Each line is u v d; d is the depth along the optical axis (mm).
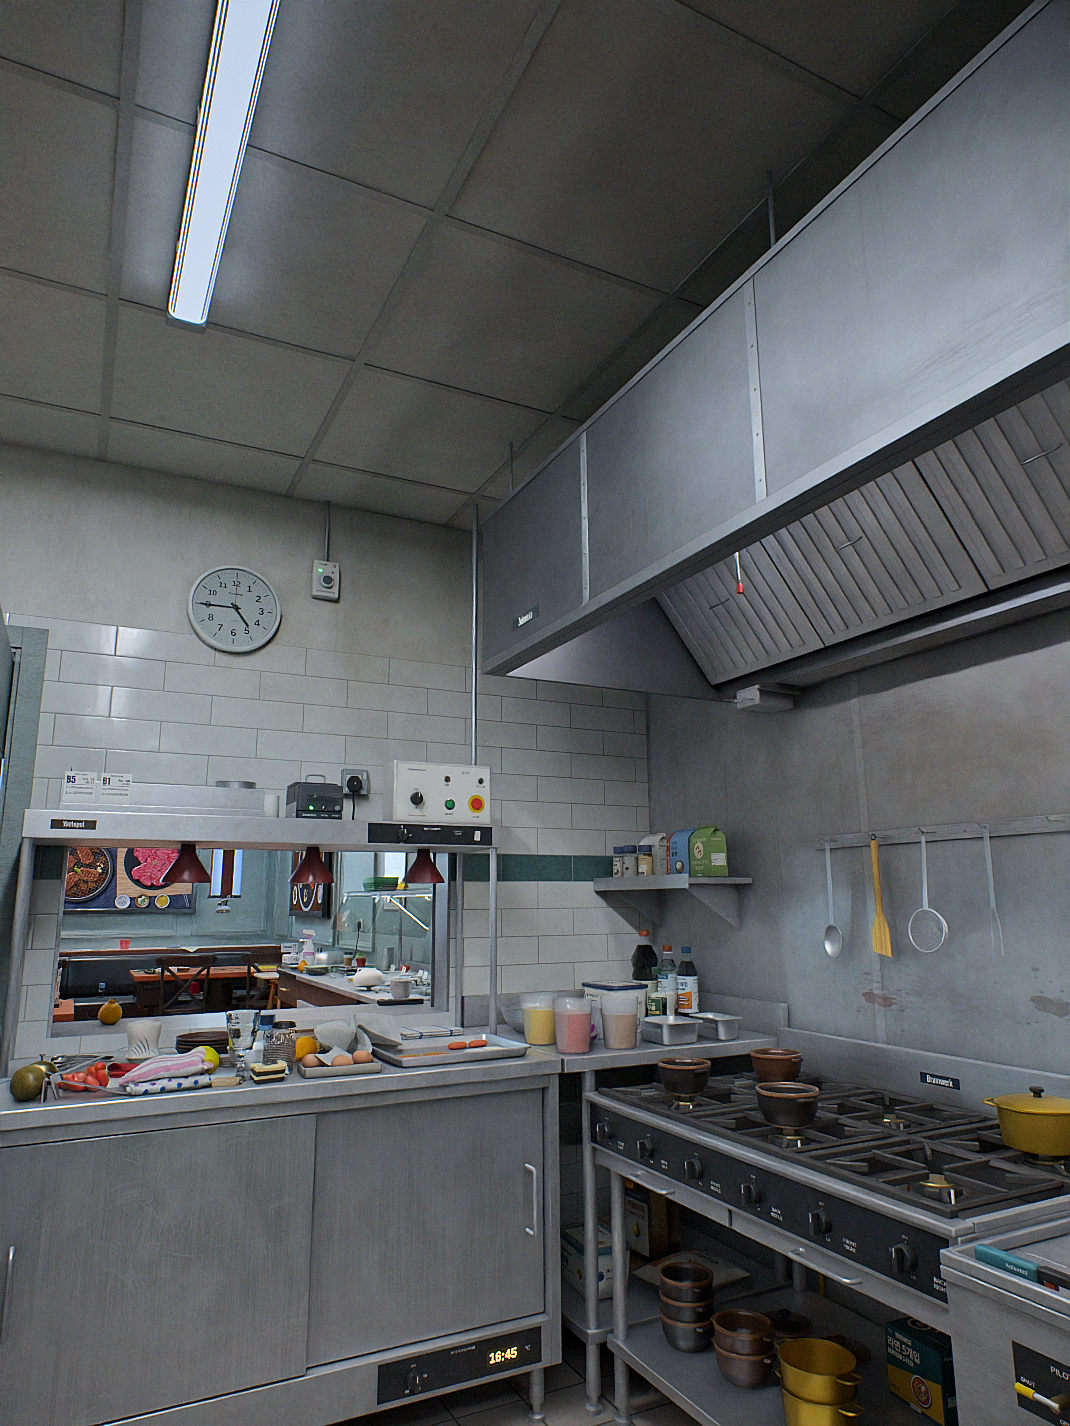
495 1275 2361
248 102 1555
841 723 2775
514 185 1829
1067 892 2101
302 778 3059
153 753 2860
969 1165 1749
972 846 2334
